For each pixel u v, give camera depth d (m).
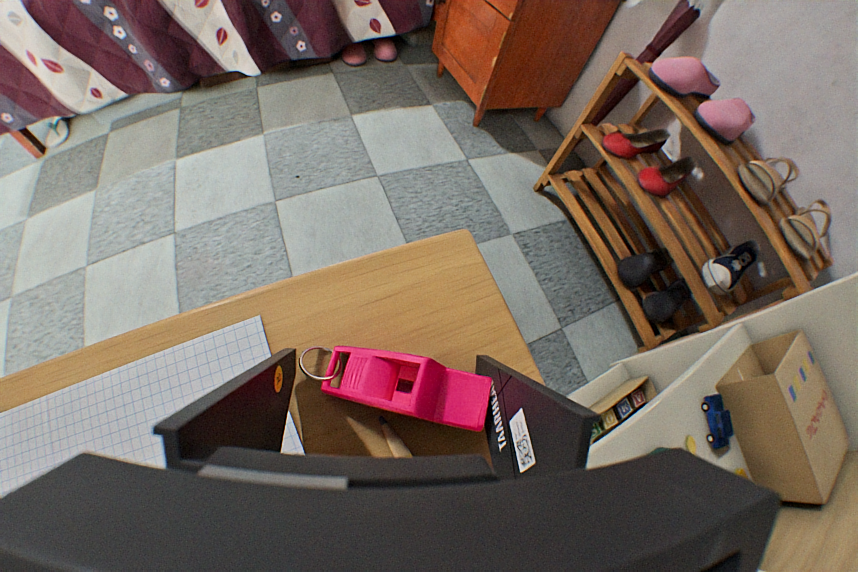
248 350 0.120
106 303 0.613
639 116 0.761
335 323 0.132
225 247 0.733
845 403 0.271
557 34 0.739
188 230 0.731
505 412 0.095
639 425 0.322
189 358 0.114
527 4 0.628
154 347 0.113
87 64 0.592
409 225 0.846
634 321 0.755
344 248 0.788
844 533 0.181
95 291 0.616
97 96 0.676
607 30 0.773
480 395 0.107
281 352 0.107
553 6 0.648
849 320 0.260
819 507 0.231
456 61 0.957
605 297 0.870
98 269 0.639
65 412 0.091
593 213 0.876
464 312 0.144
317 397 0.120
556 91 0.970
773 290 0.556
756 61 0.460
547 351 0.773
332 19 0.835
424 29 1.202
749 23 0.435
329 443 0.113
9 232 0.605
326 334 0.130
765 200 0.406
